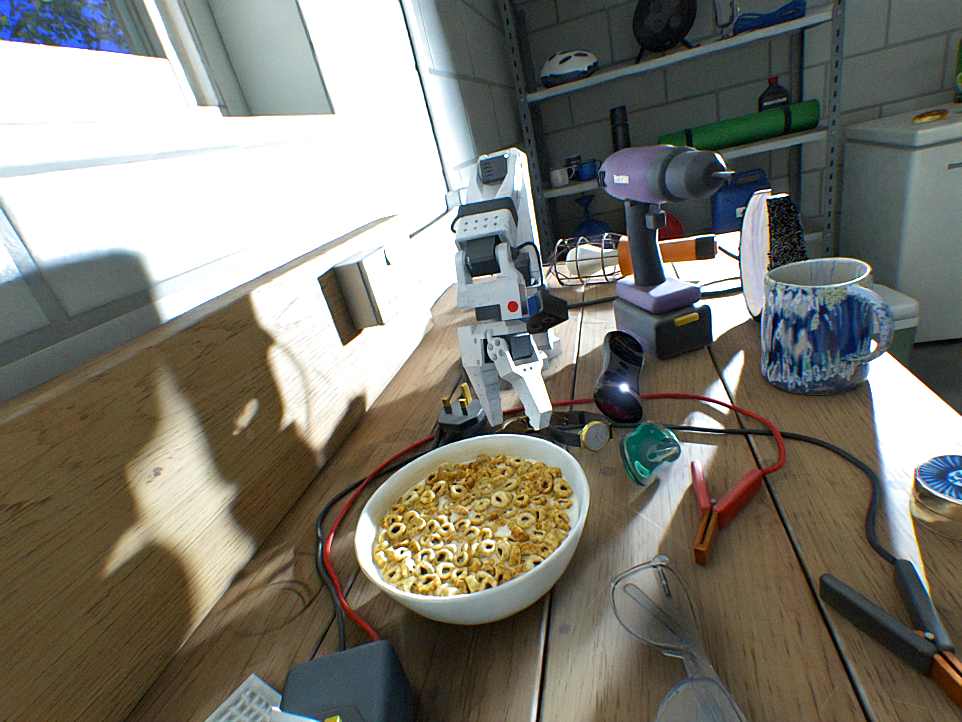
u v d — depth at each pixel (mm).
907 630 246
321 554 420
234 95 757
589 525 383
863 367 448
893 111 2284
